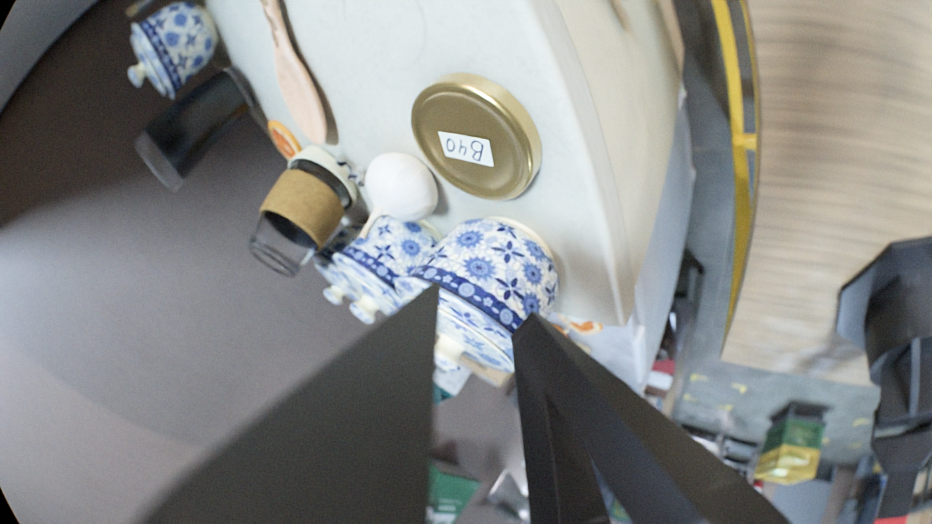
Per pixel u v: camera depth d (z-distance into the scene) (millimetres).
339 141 266
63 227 217
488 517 1472
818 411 1326
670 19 451
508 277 183
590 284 231
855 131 99
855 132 99
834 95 98
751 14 107
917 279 81
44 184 161
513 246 192
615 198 186
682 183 727
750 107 653
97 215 283
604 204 172
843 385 1003
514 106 137
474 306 166
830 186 142
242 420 547
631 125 220
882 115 70
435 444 1054
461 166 186
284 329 628
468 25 117
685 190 799
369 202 342
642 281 428
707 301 1412
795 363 298
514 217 218
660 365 1505
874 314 135
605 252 194
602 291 229
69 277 235
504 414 1381
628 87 211
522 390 64
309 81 195
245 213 536
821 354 250
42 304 171
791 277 227
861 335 175
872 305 141
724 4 417
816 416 1377
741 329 333
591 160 152
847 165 120
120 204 323
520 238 197
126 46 239
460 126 158
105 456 246
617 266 206
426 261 202
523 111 140
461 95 140
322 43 167
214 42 213
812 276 205
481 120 147
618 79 192
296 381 656
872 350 128
